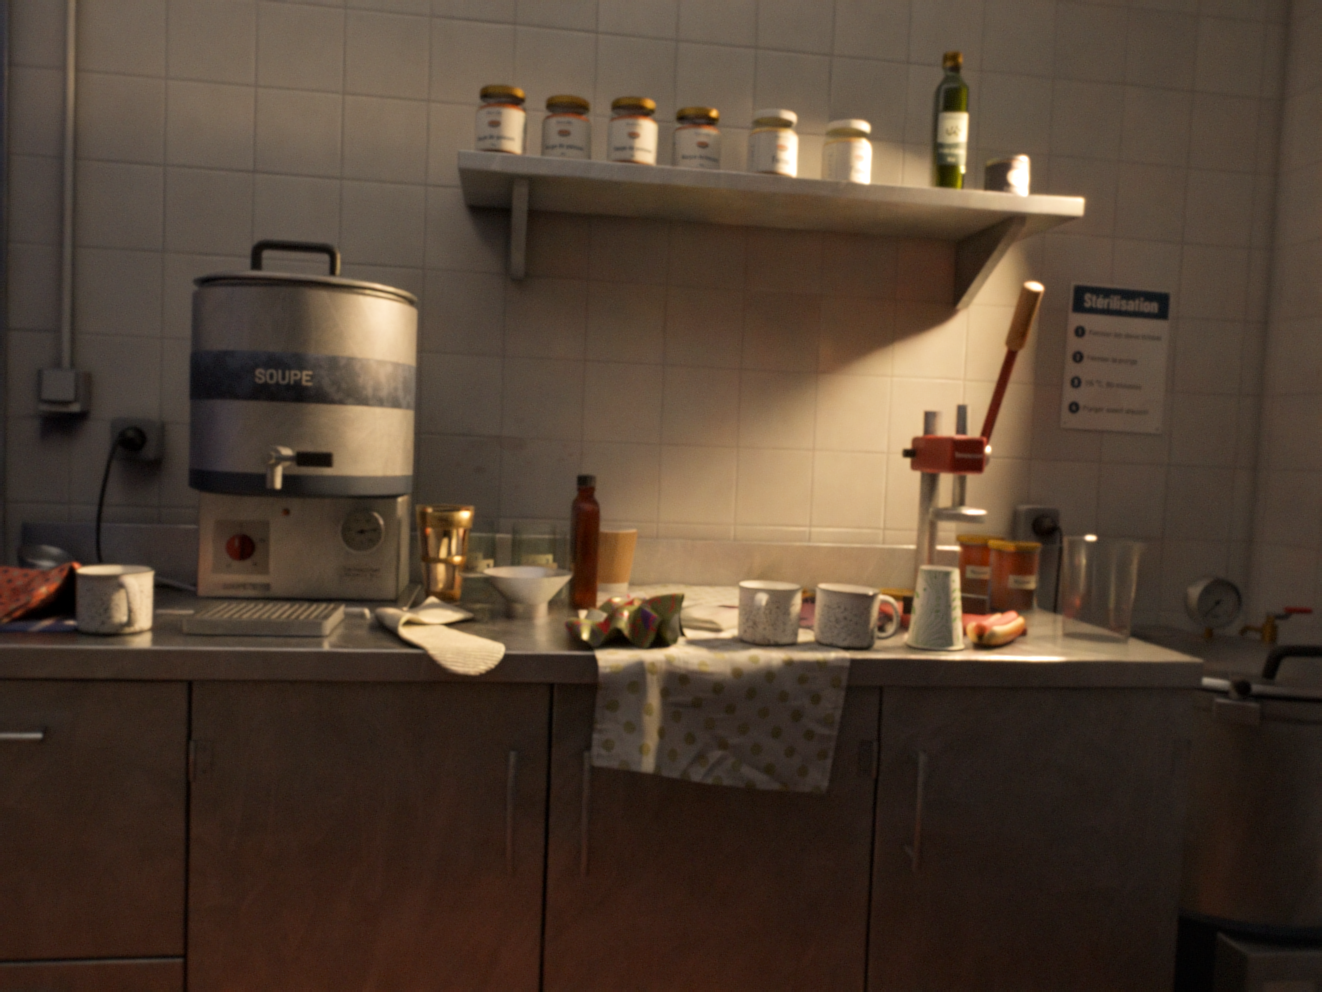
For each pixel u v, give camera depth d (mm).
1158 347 2087
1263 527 2112
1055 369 2062
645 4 1909
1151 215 2072
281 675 1258
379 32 1846
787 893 1380
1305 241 2026
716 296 1959
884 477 2025
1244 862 1594
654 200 1786
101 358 1813
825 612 1411
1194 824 1627
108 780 1250
